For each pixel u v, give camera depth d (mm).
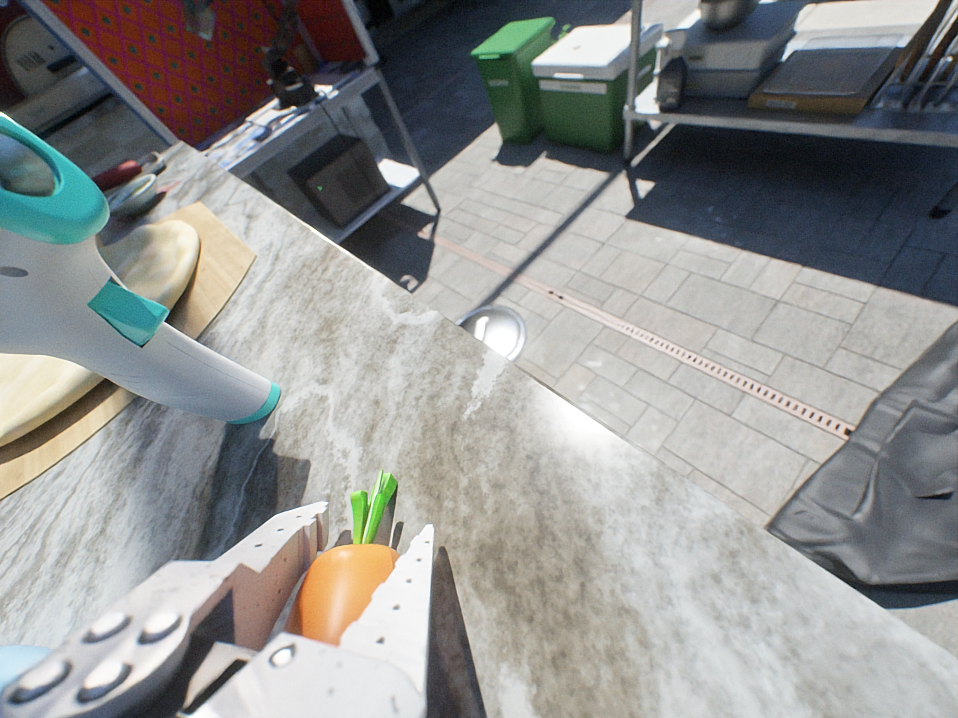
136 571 173
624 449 135
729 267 1213
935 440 768
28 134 93
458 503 143
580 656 107
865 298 1015
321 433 185
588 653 106
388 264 1842
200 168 553
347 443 176
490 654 113
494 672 111
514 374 168
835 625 94
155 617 67
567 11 3158
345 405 190
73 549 194
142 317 138
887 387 877
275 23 1545
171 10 1334
